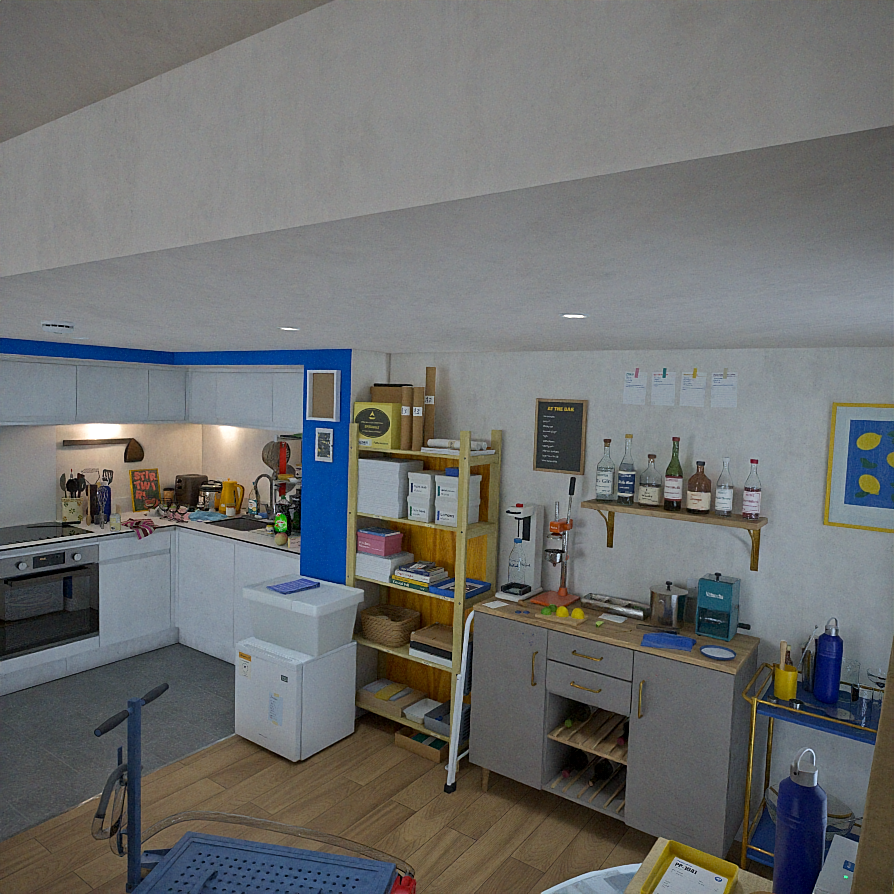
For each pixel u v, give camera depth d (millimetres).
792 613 2755
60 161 1425
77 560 4232
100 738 3562
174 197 1199
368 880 2336
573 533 3300
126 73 1209
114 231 1316
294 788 3172
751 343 2592
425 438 3635
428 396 3613
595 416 3211
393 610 3896
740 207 848
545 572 3397
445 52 857
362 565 3699
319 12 980
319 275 1438
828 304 1588
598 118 745
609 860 2747
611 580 3197
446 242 1094
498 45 813
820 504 2682
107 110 1313
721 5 668
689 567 2986
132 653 4654
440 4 859
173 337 3299
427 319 2173
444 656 3419
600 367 3187
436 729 3451
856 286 1350
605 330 2314
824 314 1753
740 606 2870
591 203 853
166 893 2243
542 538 3354
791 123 637
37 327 2995
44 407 4286
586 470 3248
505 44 808
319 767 3358
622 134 730
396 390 3679
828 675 2467
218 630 4537
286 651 3460
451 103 855
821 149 652
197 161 1157
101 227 1342
